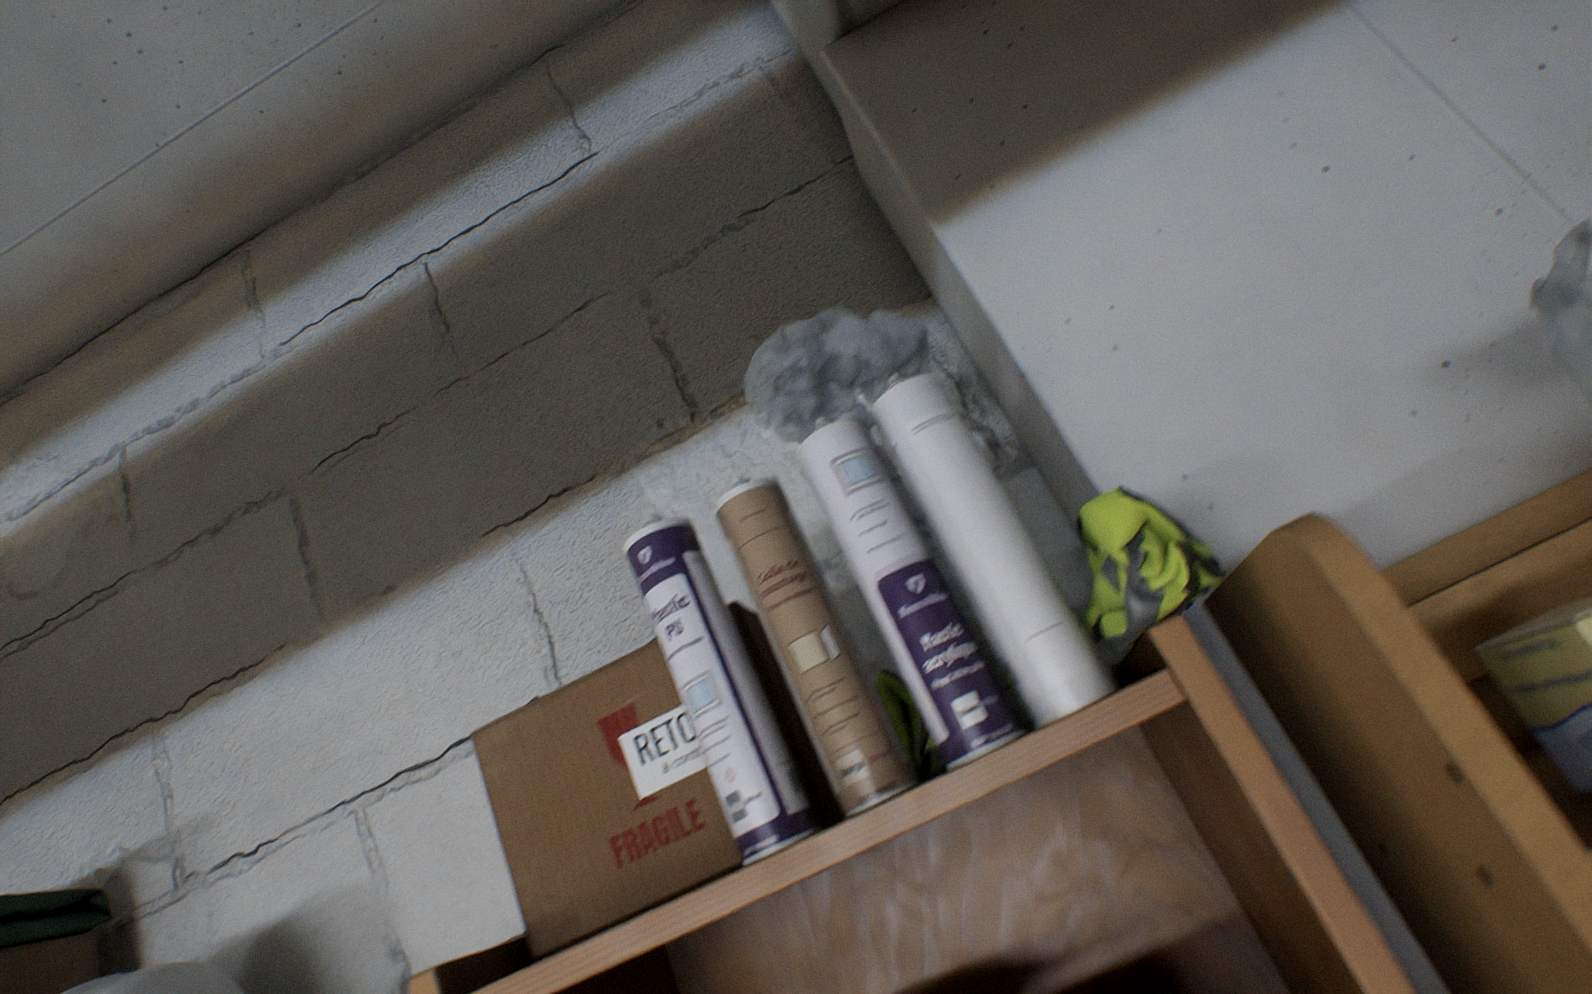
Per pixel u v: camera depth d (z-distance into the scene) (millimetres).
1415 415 567
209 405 1167
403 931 876
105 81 988
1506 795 316
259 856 947
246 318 1195
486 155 1153
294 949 904
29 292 1173
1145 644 490
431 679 949
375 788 931
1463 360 568
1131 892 691
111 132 1039
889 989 720
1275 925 548
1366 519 558
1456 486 548
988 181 705
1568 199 577
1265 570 423
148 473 1164
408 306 1115
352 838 922
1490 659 387
